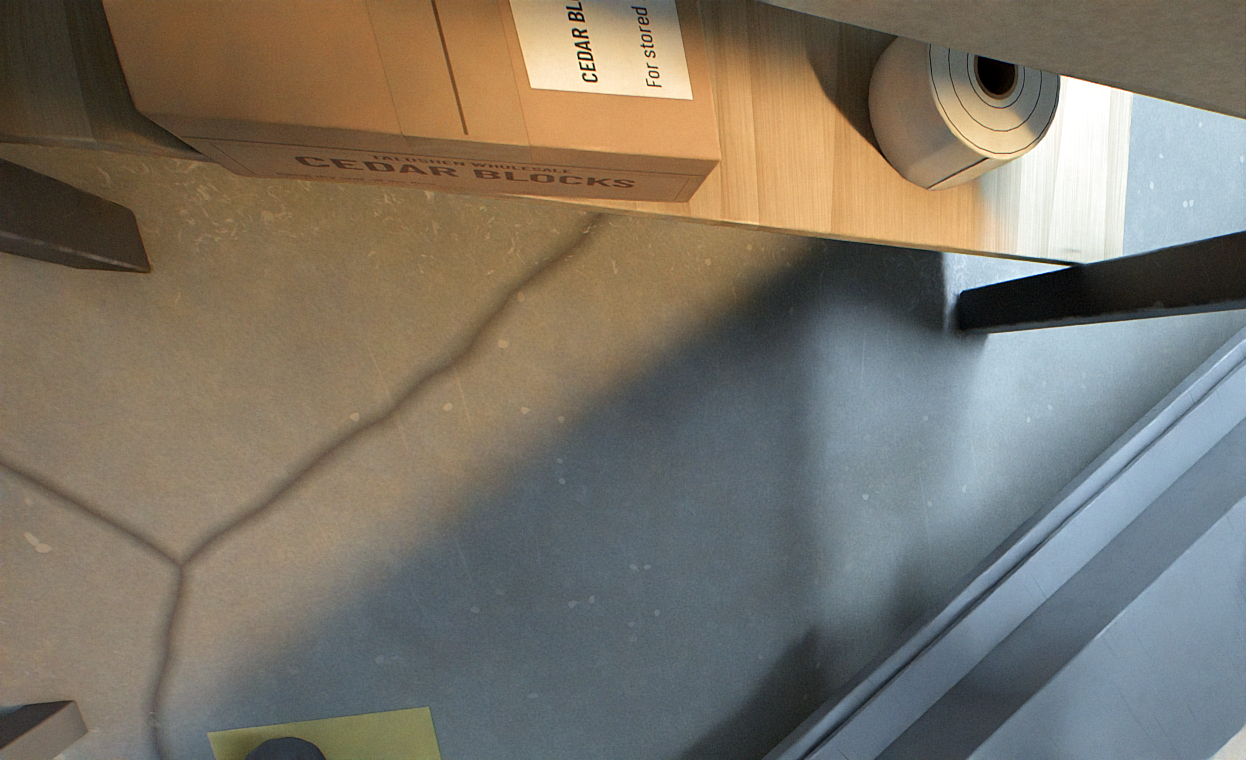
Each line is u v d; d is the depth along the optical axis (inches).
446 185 17.47
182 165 22.30
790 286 30.23
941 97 18.40
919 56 18.23
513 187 17.79
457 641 28.78
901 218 22.49
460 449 27.09
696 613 32.37
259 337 24.03
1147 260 22.70
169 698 25.64
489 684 29.69
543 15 14.28
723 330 29.65
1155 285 22.55
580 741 31.81
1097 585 28.42
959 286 33.16
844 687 28.49
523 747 30.90
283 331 24.22
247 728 26.76
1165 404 30.63
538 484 28.45
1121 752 28.40
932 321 33.10
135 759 25.73
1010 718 25.76
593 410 28.52
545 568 29.36
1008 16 2.59
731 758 34.95
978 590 29.03
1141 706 28.16
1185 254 21.35
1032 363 35.72
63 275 21.91
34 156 21.00
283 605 26.21
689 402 29.87
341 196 23.91
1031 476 37.45
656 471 30.08
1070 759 27.41
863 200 21.89
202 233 22.86
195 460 24.22
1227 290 20.23
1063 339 36.04
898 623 36.65
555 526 29.10
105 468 23.42
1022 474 37.20
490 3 13.92
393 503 26.70
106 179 21.74
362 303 24.83
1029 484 37.53
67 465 23.05
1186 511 28.69
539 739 31.08
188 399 23.75
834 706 27.90
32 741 22.49
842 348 31.79
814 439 32.39
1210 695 29.57
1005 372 35.26
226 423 24.27
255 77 12.96
